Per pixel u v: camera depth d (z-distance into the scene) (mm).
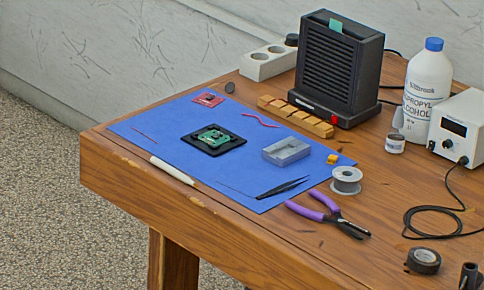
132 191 2320
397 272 2043
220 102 2515
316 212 2159
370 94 2453
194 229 2226
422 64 2352
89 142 2366
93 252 3296
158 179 2254
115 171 2337
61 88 3841
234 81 2607
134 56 3540
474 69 2725
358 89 2415
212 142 2359
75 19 3678
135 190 2313
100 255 3286
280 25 3096
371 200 2232
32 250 3287
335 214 2168
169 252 2498
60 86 3841
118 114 3680
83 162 2401
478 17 2674
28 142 3774
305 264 2051
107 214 3458
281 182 2263
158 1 3390
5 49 3988
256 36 3144
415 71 2356
